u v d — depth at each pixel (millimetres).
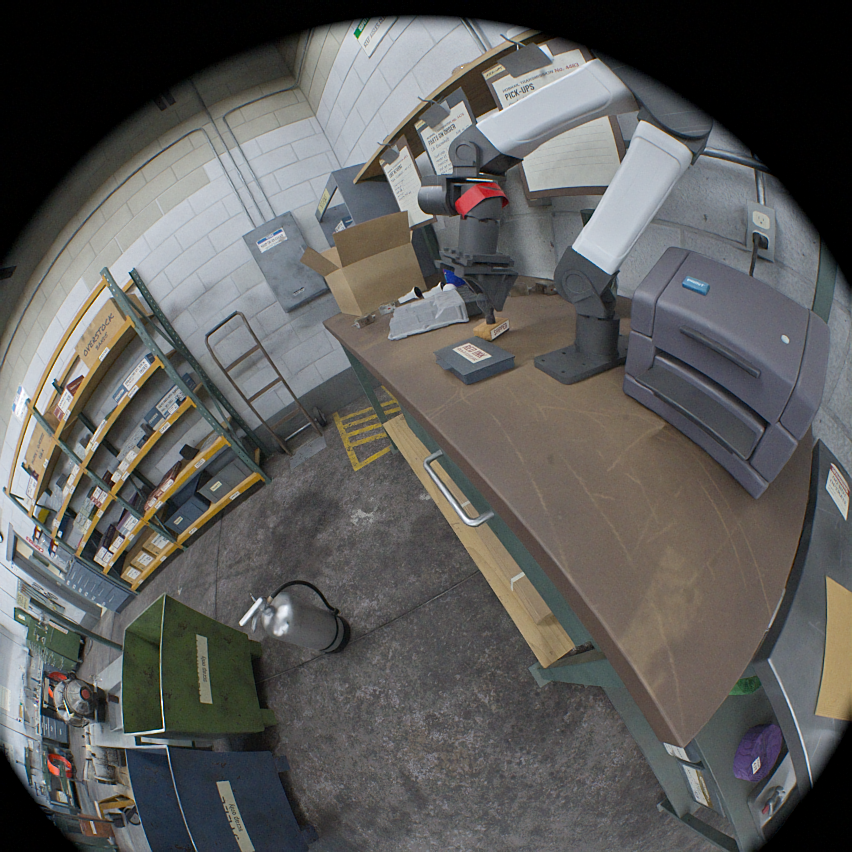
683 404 140
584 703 673
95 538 1586
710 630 101
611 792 417
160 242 660
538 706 729
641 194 77
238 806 405
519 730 698
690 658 99
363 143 559
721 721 168
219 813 322
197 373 1458
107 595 1667
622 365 275
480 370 323
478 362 330
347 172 572
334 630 1003
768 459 92
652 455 192
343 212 1145
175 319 1140
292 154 641
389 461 1680
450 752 716
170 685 546
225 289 1213
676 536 148
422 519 1351
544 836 392
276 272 1245
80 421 1003
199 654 770
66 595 1587
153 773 376
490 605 1010
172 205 499
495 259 268
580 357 290
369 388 1360
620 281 412
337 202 1087
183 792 284
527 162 186
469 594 1064
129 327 753
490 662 881
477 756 681
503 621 956
